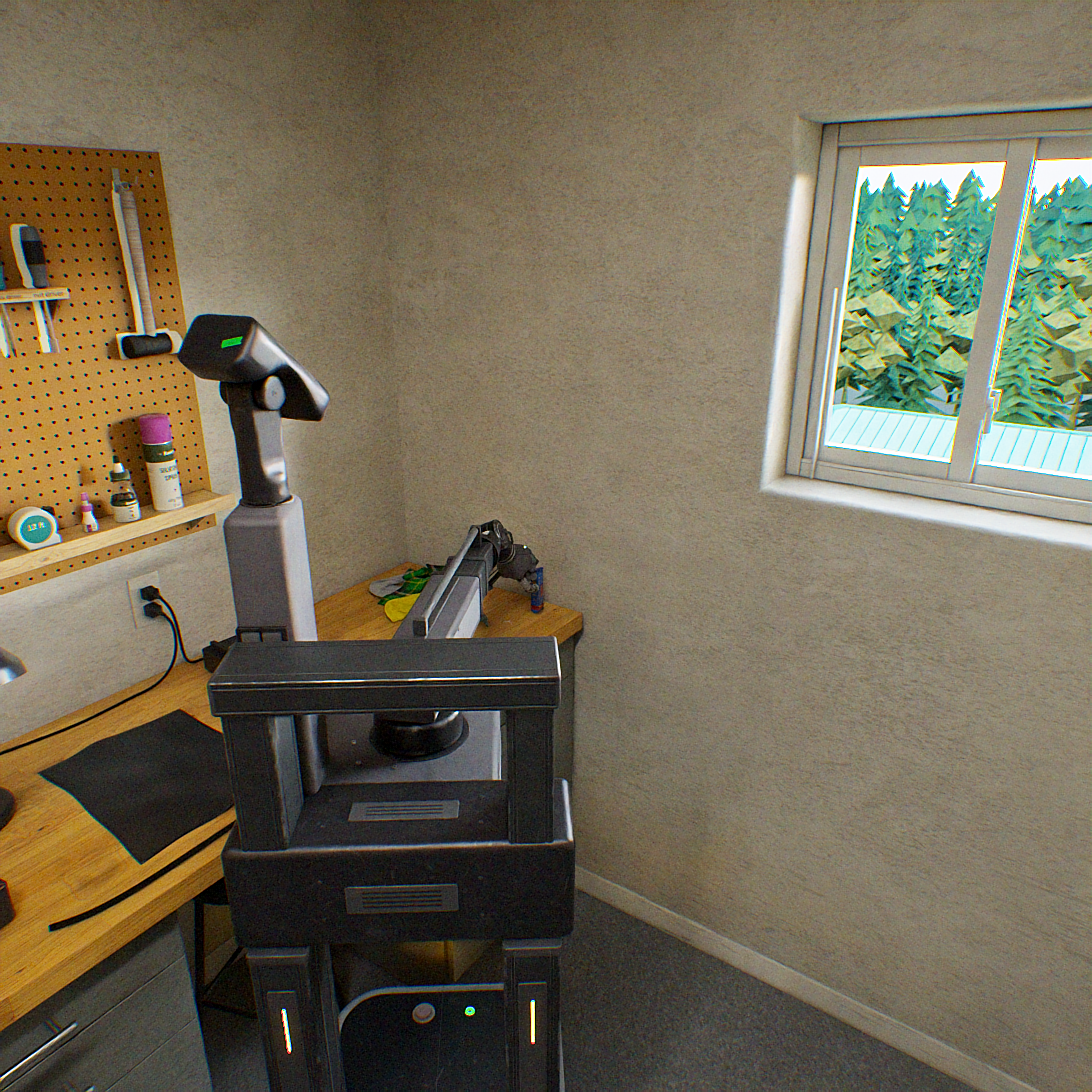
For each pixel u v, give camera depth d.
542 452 2.117
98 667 1.792
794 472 1.897
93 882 1.305
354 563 2.342
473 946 2.127
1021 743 1.667
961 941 1.871
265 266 1.916
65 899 1.273
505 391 2.126
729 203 1.671
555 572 2.212
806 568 1.811
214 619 2.004
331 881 1.143
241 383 1.061
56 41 1.486
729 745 2.064
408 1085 1.687
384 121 2.086
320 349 2.092
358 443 2.260
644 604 2.081
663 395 1.879
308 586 1.199
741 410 1.786
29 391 1.546
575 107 1.793
